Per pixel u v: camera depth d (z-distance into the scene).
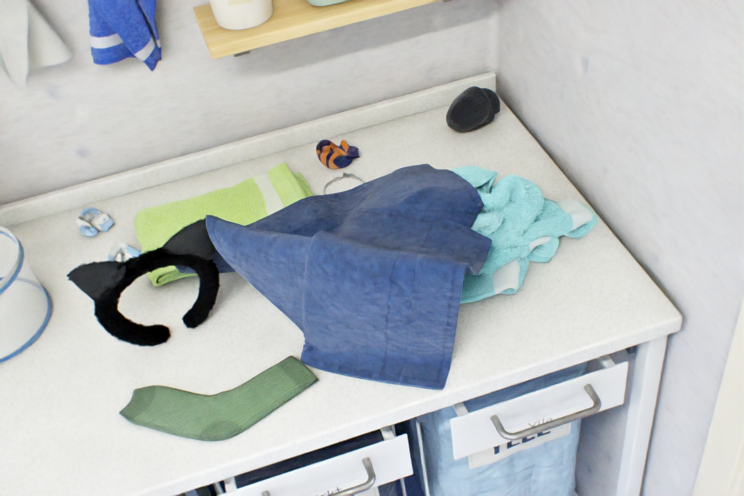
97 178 1.390
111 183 1.375
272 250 1.046
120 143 1.362
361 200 1.297
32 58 1.200
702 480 1.187
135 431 1.065
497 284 1.141
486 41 1.439
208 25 1.208
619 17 1.040
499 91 1.497
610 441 1.514
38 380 1.141
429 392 1.057
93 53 1.214
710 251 1.009
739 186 0.914
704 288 1.048
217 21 1.198
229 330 1.165
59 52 1.214
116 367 1.141
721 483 1.136
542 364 1.073
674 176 1.033
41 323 1.201
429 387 1.058
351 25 1.347
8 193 1.361
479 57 1.455
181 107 1.352
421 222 1.141
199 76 1.327
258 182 1.345
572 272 1.170
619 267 1.166
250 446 1.031
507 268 1.152
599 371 1.160
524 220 1.169
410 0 1.205
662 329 1.100
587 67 1.159
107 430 1.071
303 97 1.405
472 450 1.191
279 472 1.201
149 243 1.271
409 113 1.457
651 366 1.191
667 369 1.212
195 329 1.173
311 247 1.014
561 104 1.274
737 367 1.007
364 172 1.369
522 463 1.386
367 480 1.104
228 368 1.119
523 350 1.086
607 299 1.129
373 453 1.127
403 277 0.989
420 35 1.395
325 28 1.195
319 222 1.257
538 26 1.266
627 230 1.196
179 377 1.118
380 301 1.010
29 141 1.314
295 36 1.189
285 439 1.032
